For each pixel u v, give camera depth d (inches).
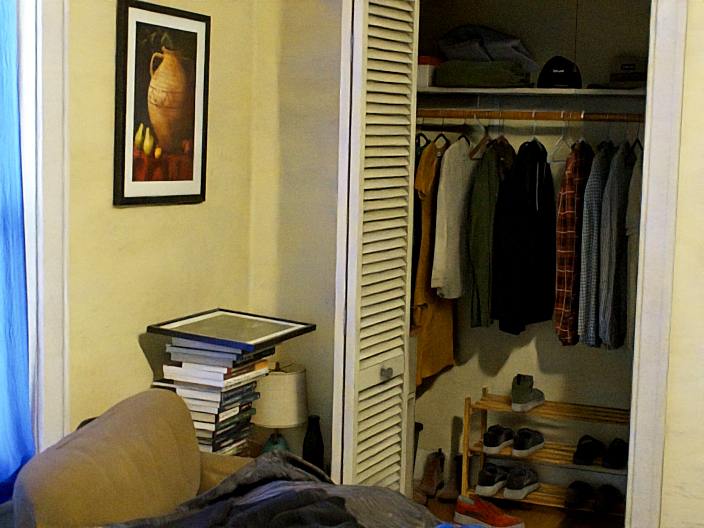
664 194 132.34
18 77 113.76
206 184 142.67
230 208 148.23
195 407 132.20
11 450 113.81
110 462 106.08
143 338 132.62
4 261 111.74
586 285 181.78
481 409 211.88
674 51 130.57
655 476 135.29
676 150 131.22
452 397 213.79
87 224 122.02
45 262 115.31
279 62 149.67
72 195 119.47
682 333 133.48
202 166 139.81
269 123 150.96
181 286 139.11
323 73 147.49
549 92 187.85
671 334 133.98
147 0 129.05
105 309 125.82
